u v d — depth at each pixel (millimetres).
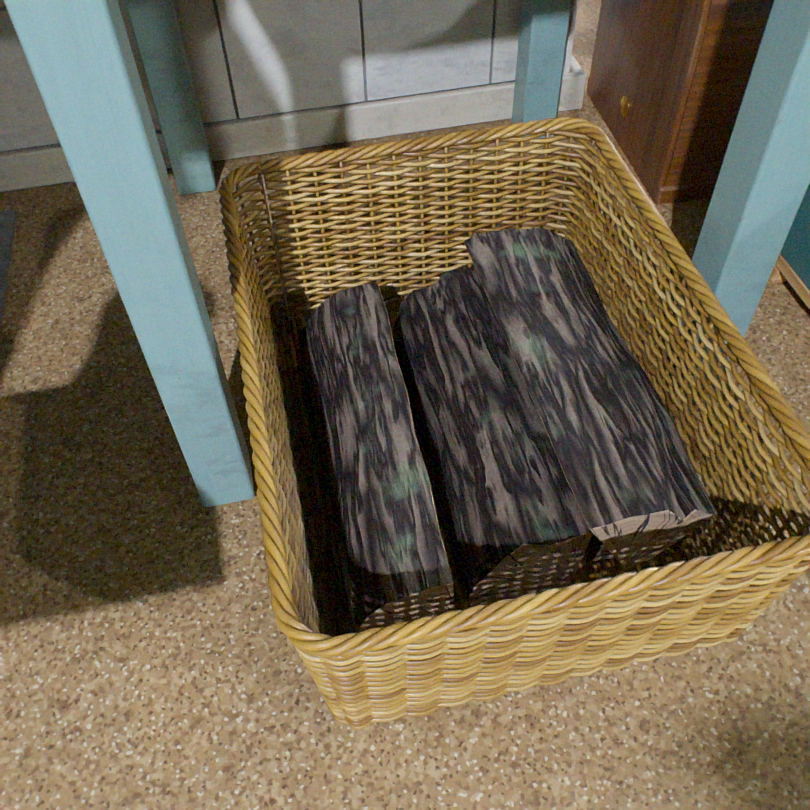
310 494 665
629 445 540
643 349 665
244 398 737
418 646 433
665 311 620
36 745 549
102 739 550
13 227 897
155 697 567
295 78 916
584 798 521
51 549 643
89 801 526
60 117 395
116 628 600
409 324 710
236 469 633
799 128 500
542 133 715
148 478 684
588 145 709
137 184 431
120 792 529
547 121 706
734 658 576
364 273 776
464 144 704
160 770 537
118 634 597
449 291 700
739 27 758
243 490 656
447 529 641
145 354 523
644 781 526
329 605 604
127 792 529
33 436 715
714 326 568
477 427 619
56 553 641
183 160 896
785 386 733
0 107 869
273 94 924
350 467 597
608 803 518
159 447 704
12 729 556
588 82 1035
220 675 576
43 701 567
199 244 875
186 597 615
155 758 542
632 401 569
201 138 881
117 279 474
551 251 669
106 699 567
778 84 485
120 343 784
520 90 941
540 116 953
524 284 636
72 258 865
